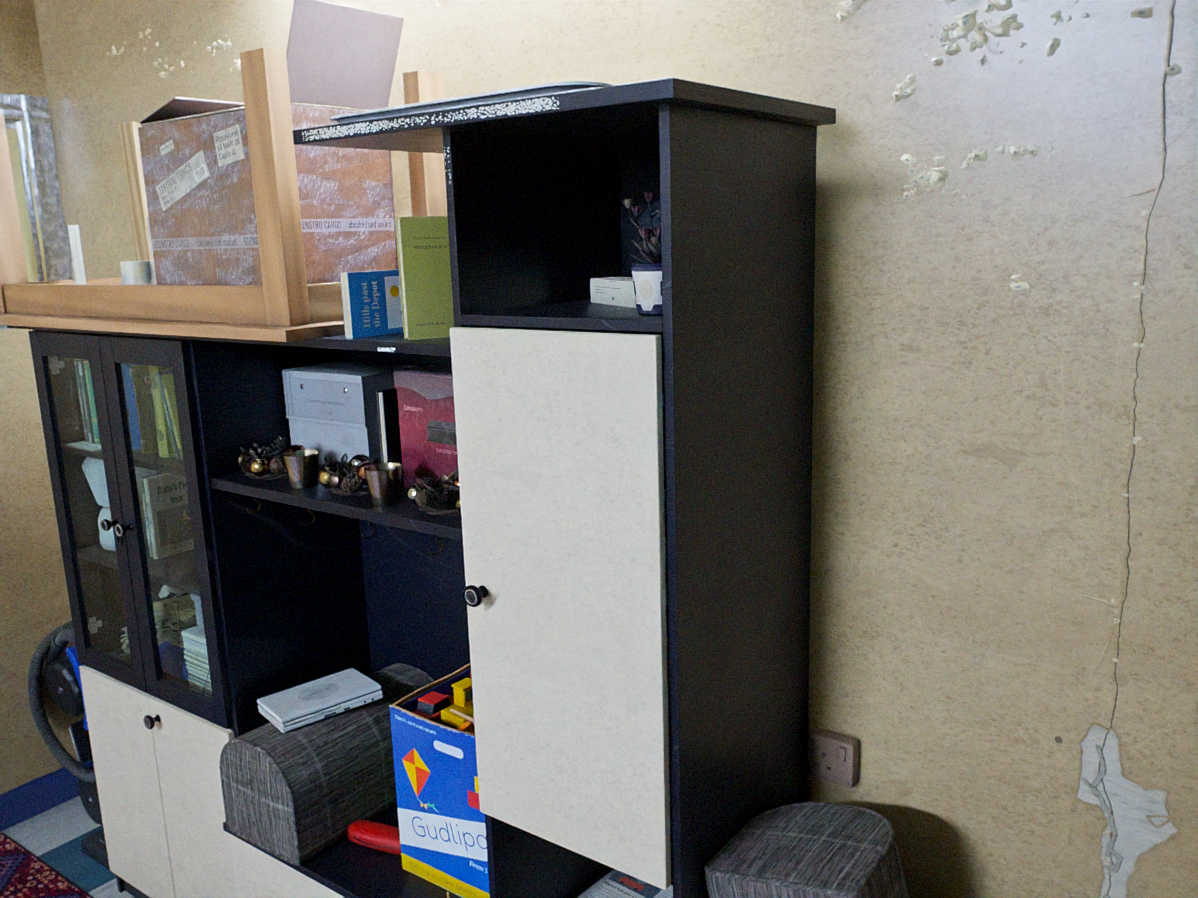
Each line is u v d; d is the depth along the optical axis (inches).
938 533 64.26
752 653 63.52
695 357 54.19
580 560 57.95
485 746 66.00
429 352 63.00
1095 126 54.65
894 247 62.45
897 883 59.18
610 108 50.98
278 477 82.63
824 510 68.75
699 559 56.80
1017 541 61.38
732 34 66.15
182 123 77.69
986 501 62.05
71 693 120.71
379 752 87.79
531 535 59.89
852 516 67.60
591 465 56.11
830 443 67.54
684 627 56.22
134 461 91.85
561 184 67.32
